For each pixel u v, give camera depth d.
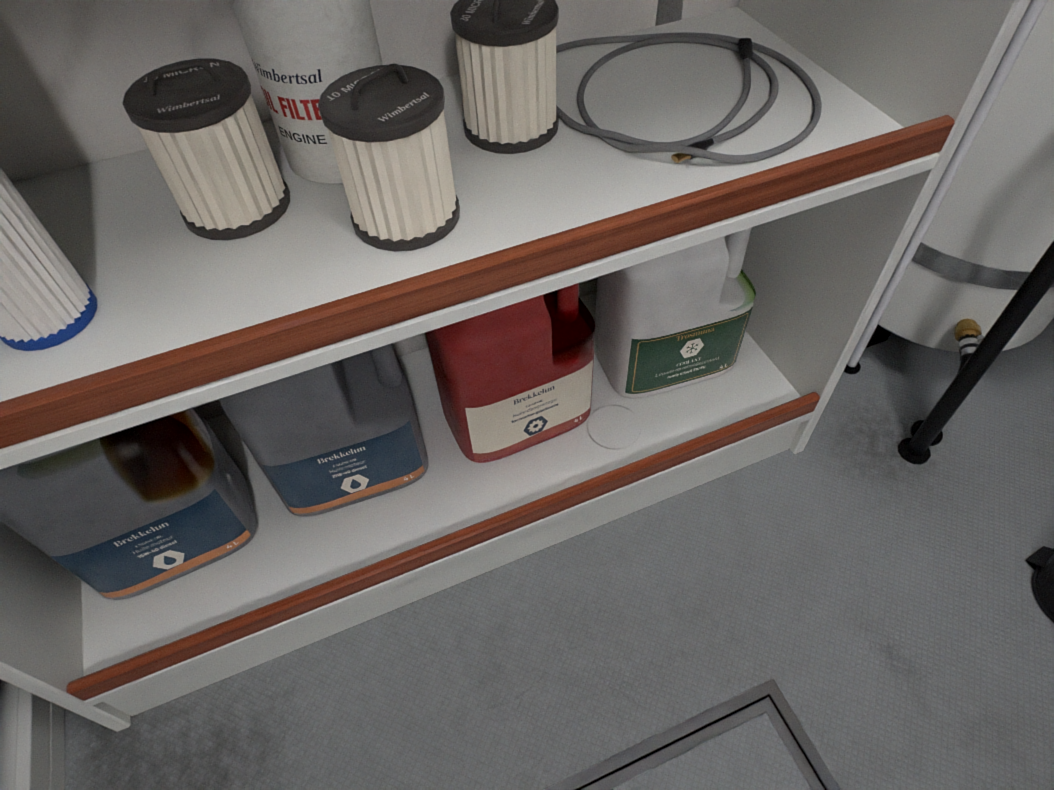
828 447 0.936
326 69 0.493
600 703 0.748
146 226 0.548
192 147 0.474
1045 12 0.628
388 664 0.781
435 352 0.722
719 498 0.894
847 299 0.734
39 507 0.587
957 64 0.533
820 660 0.768
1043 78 0.657
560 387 0.765
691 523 0.874
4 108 0.551
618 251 0.504
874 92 0.614
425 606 0.820
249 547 0.769
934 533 0.855
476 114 0.577
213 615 0.723
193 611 0.726
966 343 0.850
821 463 0.921
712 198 0.502
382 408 0.714
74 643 0.697
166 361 0.421
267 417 0.638
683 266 0.714
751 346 0.922
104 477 0.596
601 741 0.726
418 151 0.464
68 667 0.672
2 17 0.510
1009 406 0.966
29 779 0.667
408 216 0.499
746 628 0.792
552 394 0.768
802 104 0.622
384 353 0.696
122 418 0.437
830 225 0.721
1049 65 0.648
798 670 0.762
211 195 0.506
